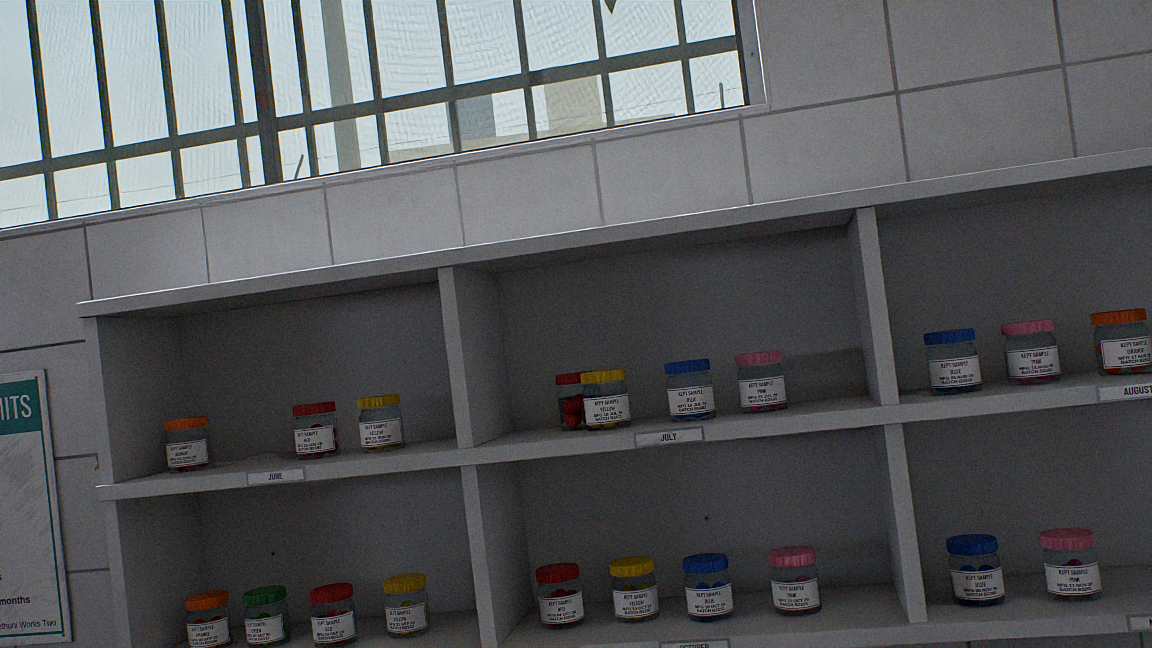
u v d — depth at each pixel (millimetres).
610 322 1360
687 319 1338
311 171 1657
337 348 1443
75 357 1544
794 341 1309
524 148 1395
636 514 1352
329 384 1445
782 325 1312
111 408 1325
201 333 1488
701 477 1334
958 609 1134
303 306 1454
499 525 1270
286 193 1472
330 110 1578
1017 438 1252
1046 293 1245
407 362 1420
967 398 1084
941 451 1271
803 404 1254
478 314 1294
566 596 1241
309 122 1586
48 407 1554
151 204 1657
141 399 1388
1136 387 1047
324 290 1342
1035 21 1258
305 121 1653
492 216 1405
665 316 1344
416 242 1429
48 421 1548
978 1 1272
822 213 1125
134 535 1339
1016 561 1252
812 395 1304
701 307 1334
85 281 1540
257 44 1642
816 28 1314
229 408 1478
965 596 1136
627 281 1355
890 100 1294
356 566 1436
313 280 1243
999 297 1257
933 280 1273
